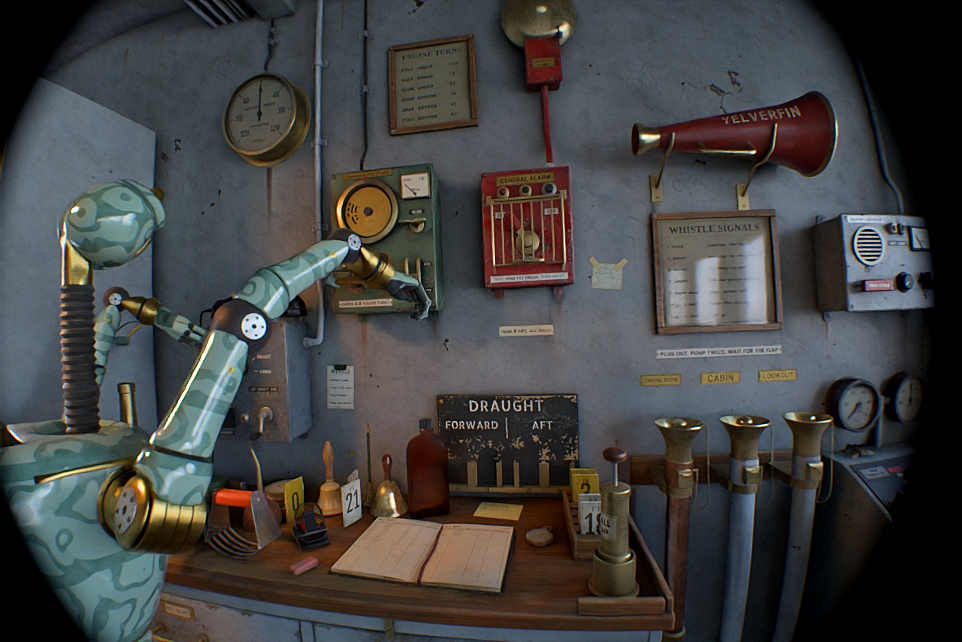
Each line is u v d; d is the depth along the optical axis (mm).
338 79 1091
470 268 1031
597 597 569
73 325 481
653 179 956
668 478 834
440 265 1001
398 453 1061
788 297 907
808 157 774
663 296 952
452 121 1035
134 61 1217
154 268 1188
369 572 684
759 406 918
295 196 1110
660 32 953
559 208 913
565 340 993
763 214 905
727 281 928
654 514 957
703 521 938
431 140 1048
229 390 474
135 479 405
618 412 973
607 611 558
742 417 819
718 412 934
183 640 698
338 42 1092
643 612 549
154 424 1142
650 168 961
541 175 919
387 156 1067
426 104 1046
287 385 984
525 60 952
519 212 928
